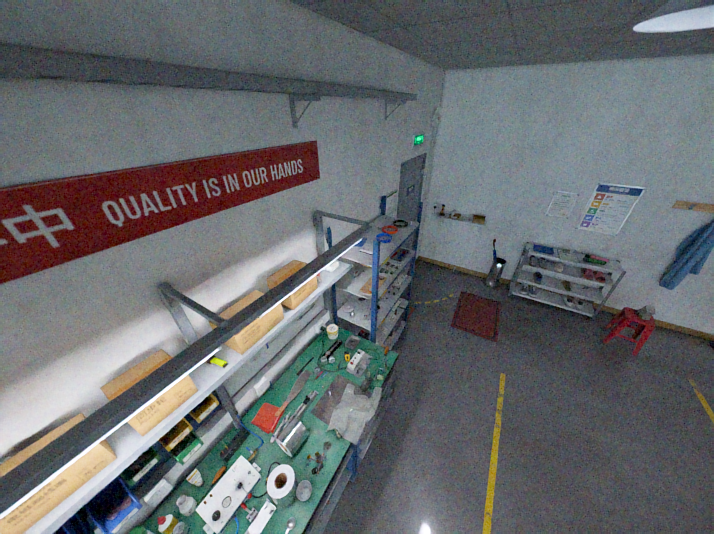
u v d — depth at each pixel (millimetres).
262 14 1096
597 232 3324
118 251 888
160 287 997
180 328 1111
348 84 1718
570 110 2935
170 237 1020
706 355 3062
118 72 650
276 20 1158
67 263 787
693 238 2902
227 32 998
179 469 1279
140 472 966
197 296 1188
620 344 3201
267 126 1266
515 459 2149
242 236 1314
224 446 1522
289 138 1407
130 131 830
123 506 996
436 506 1893
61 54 566
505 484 2005
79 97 718
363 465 2109
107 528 959
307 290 1509
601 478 2040
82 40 695
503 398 2600
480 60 2667
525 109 3130
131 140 839
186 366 732
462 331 3379
